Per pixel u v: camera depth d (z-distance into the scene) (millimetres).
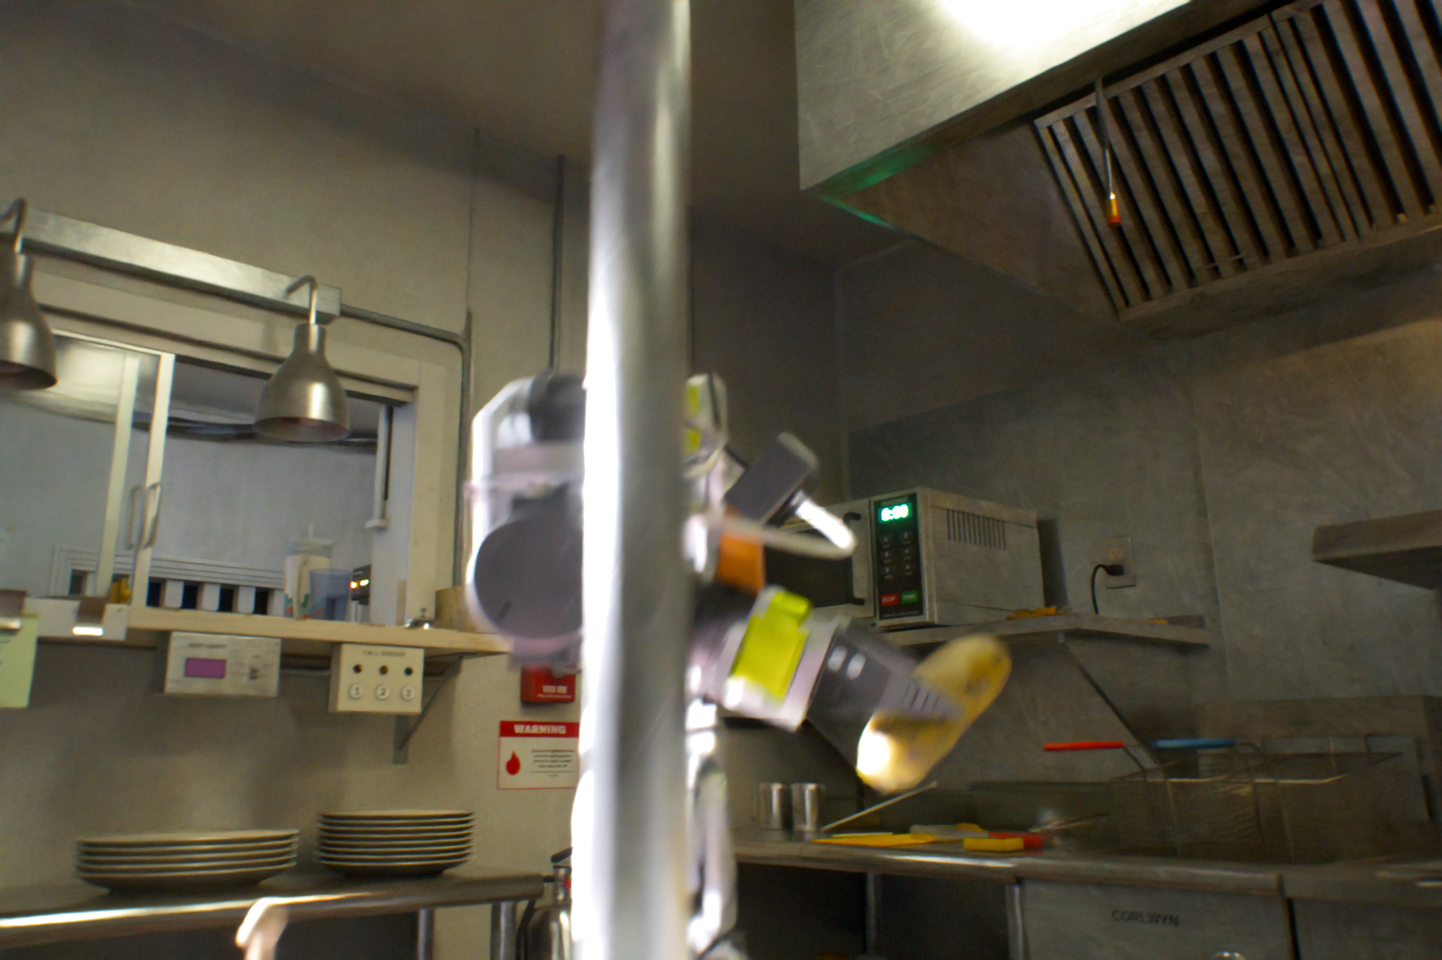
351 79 2478
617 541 285
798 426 3187
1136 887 1676
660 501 288
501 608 472
